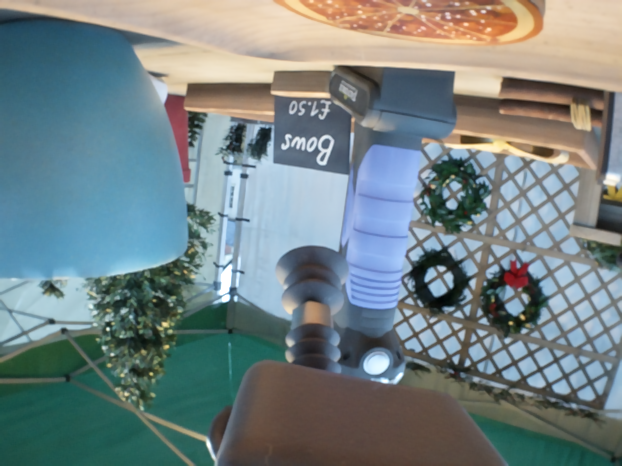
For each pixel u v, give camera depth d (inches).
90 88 8.09
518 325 97.48
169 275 30.62
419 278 109.89
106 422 98.81
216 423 5.19
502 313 99.29
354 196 11.20
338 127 14.12
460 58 6.76
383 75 9.44
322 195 130.59
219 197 151.14
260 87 18.13
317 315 5.95
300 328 5.76
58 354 102.95
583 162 20.54
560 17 4.70
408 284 111.76
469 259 111.14
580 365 92.49
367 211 10.62
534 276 102.82
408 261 113.79
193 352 136.87
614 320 92.58
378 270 10.71
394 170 10.31
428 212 106.76
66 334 100.41
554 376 100.85
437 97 9.77
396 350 11.17
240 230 146.21
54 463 82.38
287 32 7.86
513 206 103.95
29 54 7.60
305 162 15.17
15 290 181.78
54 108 7.55
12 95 7.25
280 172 137.56
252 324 147.79
